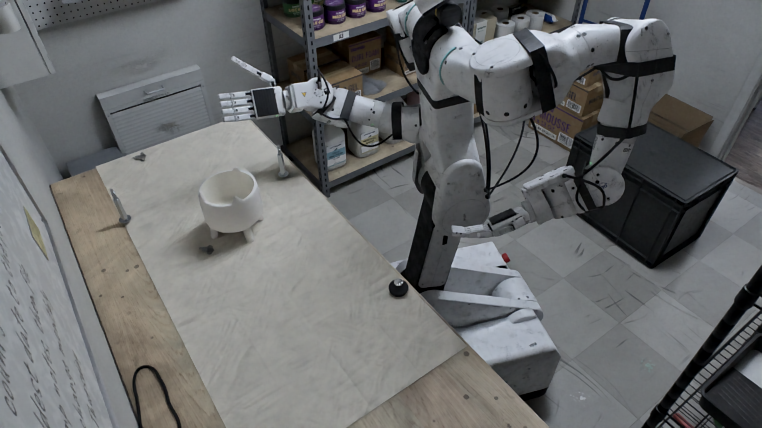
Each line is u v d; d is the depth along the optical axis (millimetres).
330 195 2861
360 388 1049
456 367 1082
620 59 974
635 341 2155
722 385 1290
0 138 1030
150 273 1281
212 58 2498
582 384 2019
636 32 944
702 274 2410
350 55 2689
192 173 1568
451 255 1572
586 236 2602
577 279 2401
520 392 1861
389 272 1271
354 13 2377
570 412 1937
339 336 1140
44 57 1486
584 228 2643
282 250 1331
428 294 1644
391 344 1123
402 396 1037
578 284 2380
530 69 947
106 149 2409
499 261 1957
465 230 1189
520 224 1093
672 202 2192
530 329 1762
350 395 1039
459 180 1297
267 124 2898
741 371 1348
